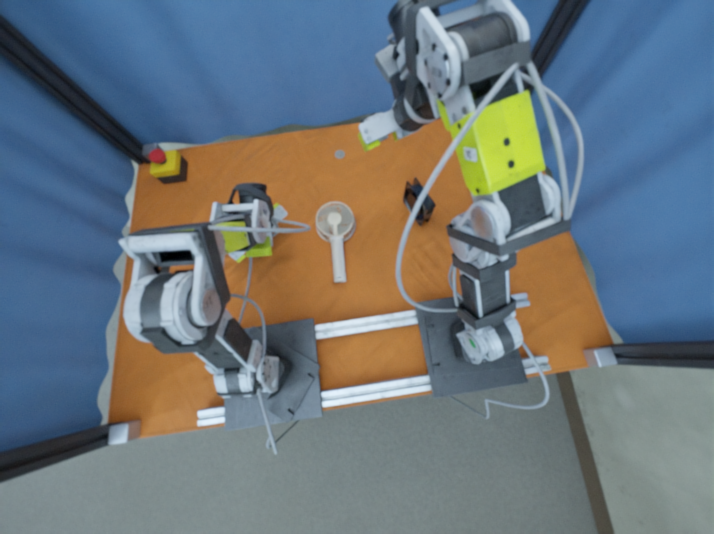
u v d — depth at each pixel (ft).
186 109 2.278
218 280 1.036
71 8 1.551
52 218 1.774
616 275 1.955
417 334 2.052
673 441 2.646
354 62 2.178
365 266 2.222
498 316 1.366
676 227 1.545
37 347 1.622
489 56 0.723
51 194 1.827
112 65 1.885
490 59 0.726
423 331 1.942
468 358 1.679
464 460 4.017
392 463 4.028
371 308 2.119
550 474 3.935
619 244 1.905
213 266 1.004
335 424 4.201
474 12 0.827
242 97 2.276
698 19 1.295
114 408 1.942
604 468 3.528
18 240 1.627
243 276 2.220
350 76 2.278
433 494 3.899
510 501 3.849
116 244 2.241
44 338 1.673
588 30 1.879
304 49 1.989
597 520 3.691
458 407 4.233
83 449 1.617
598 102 1.861
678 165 1.449
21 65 1.646
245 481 3.998
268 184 2.477
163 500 3.943
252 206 1.563
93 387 1.934
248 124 2.529
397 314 2.001
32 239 1.701
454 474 3.967
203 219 2.386
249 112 2.419
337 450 4.095
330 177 2.484
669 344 1.505
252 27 1.848
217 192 2.465
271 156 2.570
